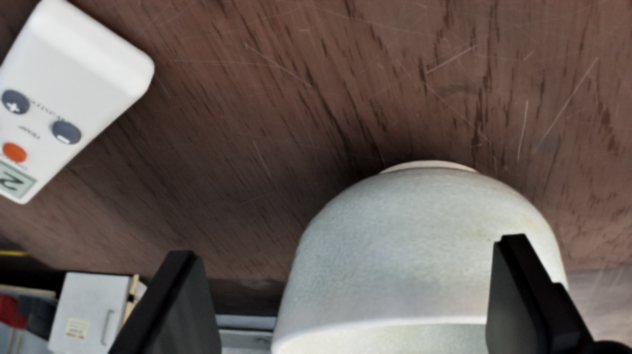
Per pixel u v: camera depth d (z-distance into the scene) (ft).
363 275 0.533
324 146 0.702
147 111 0.672
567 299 0.327
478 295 0.491
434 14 0.493
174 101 0.650
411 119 0.635
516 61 0.530
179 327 0.333
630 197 0.725
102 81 0.535
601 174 0.684
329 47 0.548
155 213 0.928
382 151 0.698
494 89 0.572
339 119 0.650
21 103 0.565
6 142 0.662
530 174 0.705
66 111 0.587
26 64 0.516
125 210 0.934
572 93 0.558
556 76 0.539
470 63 0.543
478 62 0.540
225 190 0.828
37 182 0.755
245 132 0.692
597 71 0.521
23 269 9.649
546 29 0.486
